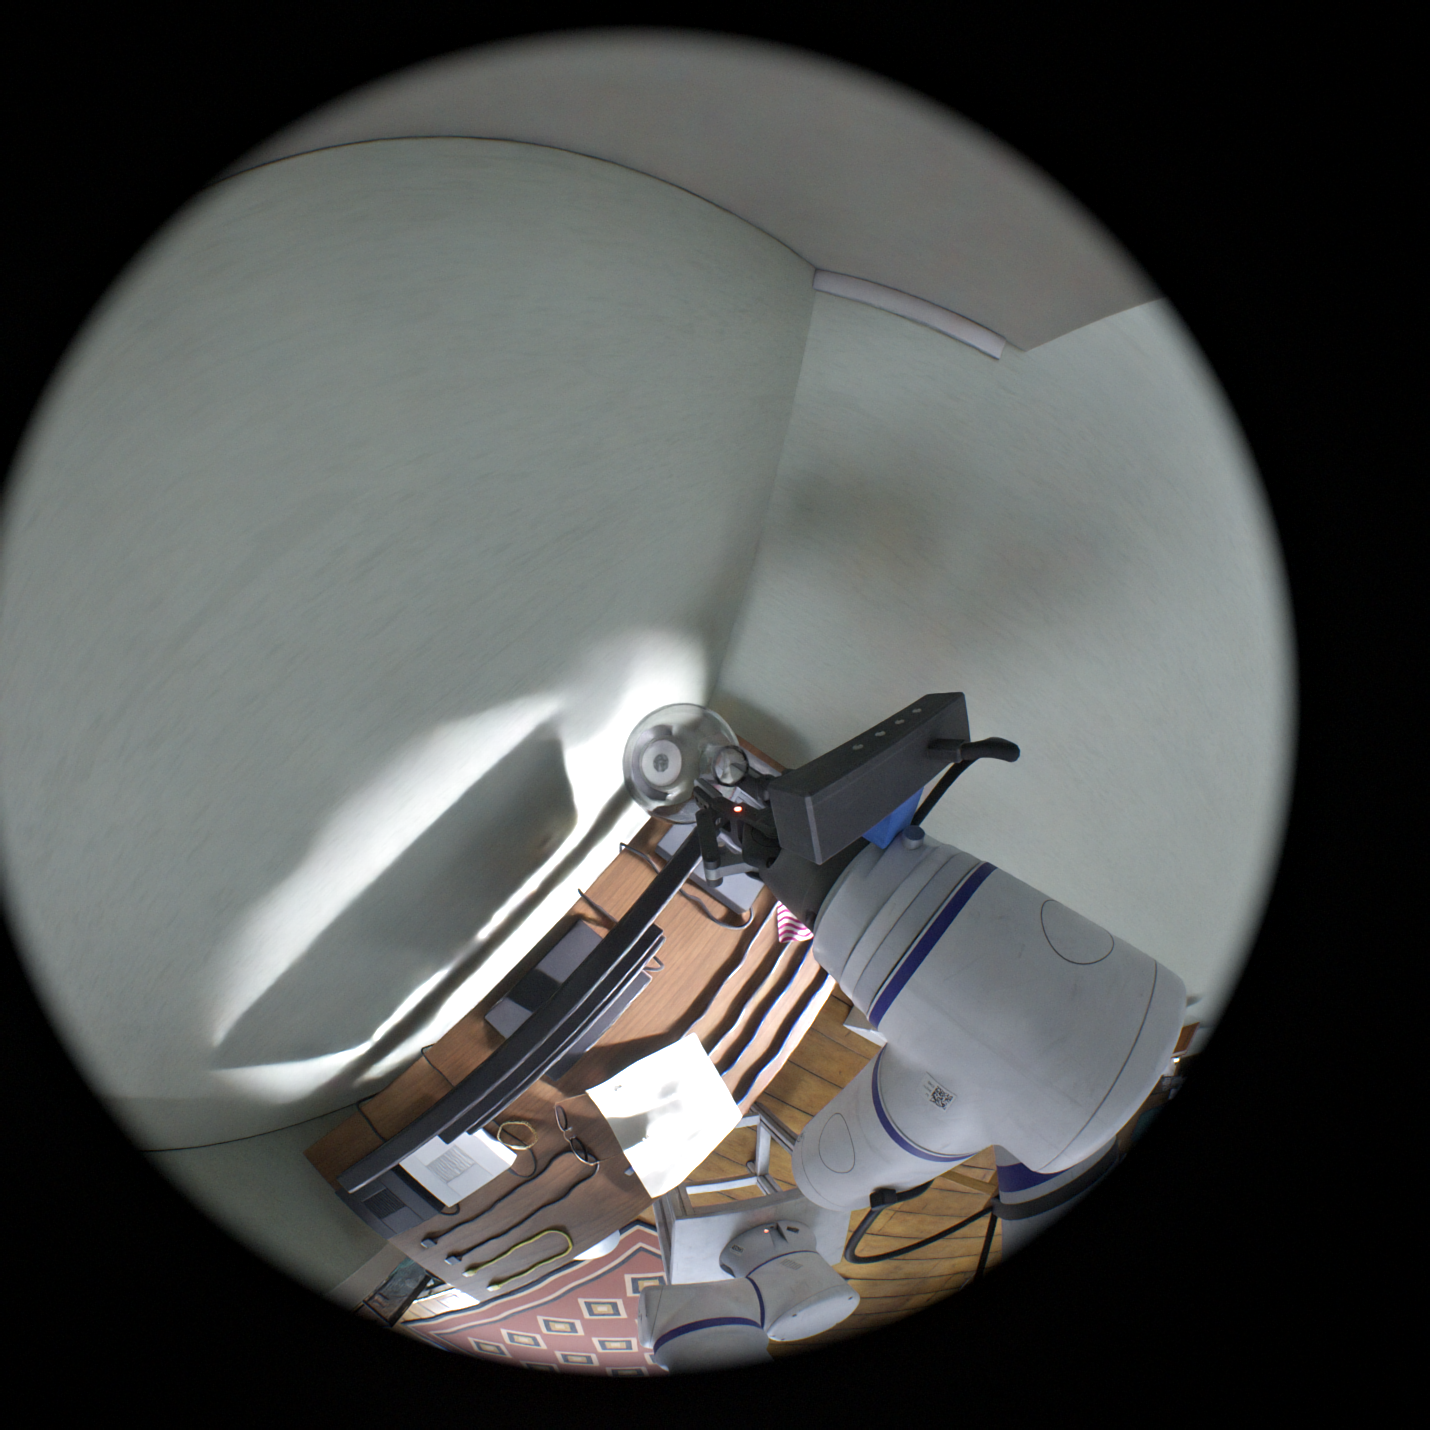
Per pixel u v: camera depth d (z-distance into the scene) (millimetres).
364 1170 114
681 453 307
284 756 161
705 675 813
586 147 54
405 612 191
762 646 761
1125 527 174
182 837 108
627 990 548
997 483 294
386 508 148
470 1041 476
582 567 298
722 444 349
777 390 364
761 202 106
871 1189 68
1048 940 71
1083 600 271
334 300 65
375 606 172
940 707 149
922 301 198
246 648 119
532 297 125
